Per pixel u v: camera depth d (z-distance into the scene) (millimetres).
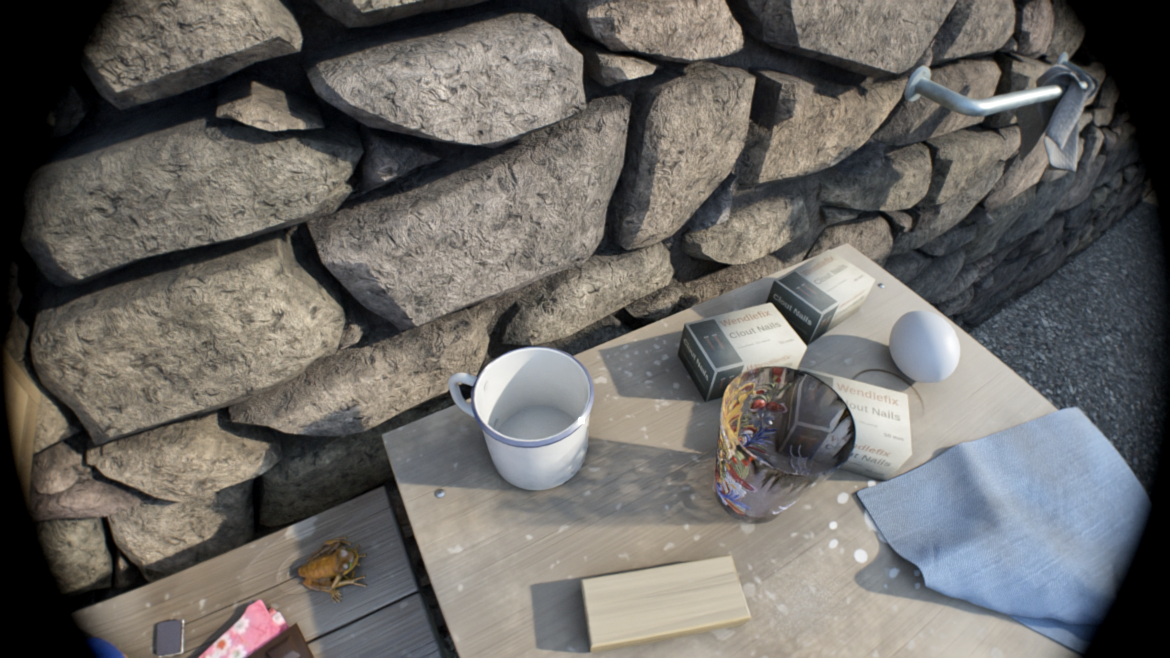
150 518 475
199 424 453
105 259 306
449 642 1059
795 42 491
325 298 423
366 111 321
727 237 661
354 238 406
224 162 309
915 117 698
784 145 607
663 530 392
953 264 1170
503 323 604
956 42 602
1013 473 418
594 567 373
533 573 369
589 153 458
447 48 339
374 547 455
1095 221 1950
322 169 349
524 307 584
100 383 350
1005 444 439
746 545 384
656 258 623
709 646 335
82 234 287
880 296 577
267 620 397
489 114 371
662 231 578
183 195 308
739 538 387
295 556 446
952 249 1136
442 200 417
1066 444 436
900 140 717
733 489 364
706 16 421
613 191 559
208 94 333
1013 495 402
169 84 262
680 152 508
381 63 323
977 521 374
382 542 459
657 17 407
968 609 344
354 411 499
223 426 474
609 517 399
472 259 455
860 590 358
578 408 436
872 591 357
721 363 447
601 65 426
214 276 355
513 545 383
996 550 347
